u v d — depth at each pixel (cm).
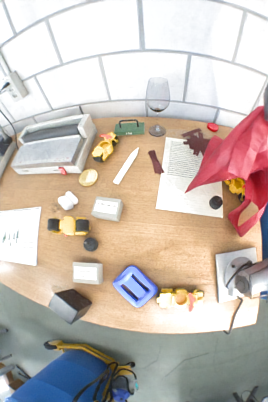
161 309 35.2
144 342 93.4
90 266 36.5
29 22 13.6
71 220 39.6
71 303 28.8
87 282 34.9
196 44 28.8
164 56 35.4
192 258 40.0
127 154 53.4
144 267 39.8
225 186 47.3
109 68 41.0
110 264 40.4
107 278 38.9
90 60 36.8
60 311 26.8
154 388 70.2
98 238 43.2
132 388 49.3
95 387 45.4
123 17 21.2
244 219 43.0
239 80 37.4
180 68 39.3
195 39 27.0
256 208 44.0
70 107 59.1
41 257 41.2
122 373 71.0
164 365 82.5
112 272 39.5
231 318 32.2
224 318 32.5
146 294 35.3
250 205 44.5
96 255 41.4
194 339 91.6
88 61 37.1
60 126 51.2
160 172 49.5
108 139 50.2
